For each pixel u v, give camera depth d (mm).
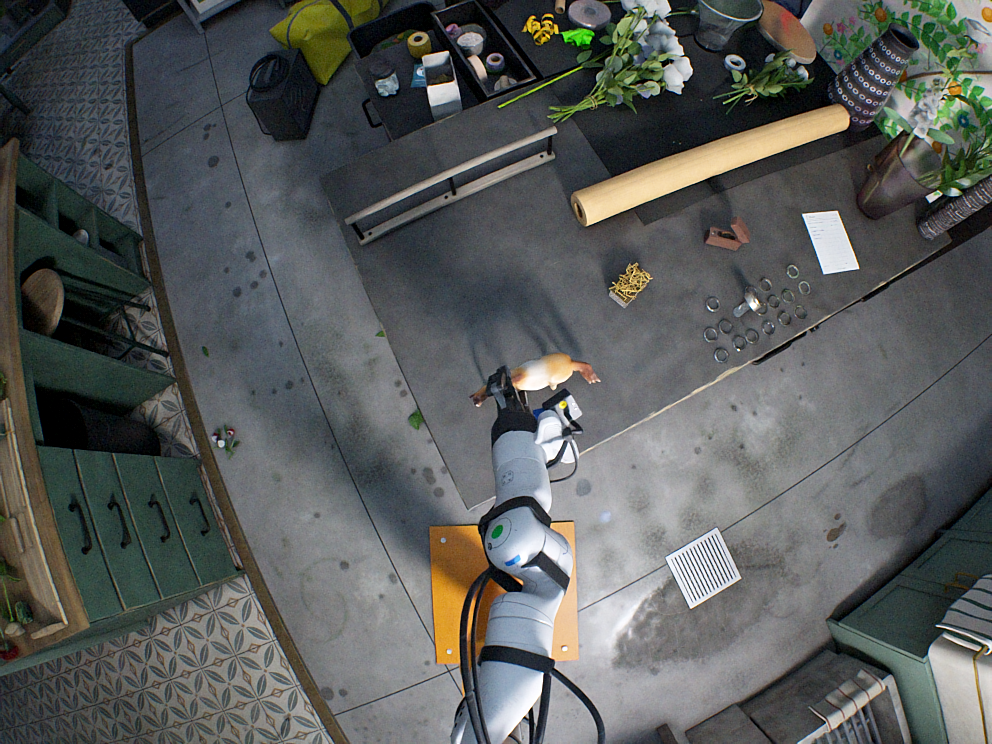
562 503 1773
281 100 1753
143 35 2225
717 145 957
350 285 1912
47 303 1275
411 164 1030
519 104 1055
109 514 1149
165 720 1616
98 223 1701
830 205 1013
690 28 1097
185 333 1890
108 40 2248
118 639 1673
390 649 1689
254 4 2218
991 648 848
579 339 964
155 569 1236
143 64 2176
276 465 1800
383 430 1820
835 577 1709
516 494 585
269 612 1706
